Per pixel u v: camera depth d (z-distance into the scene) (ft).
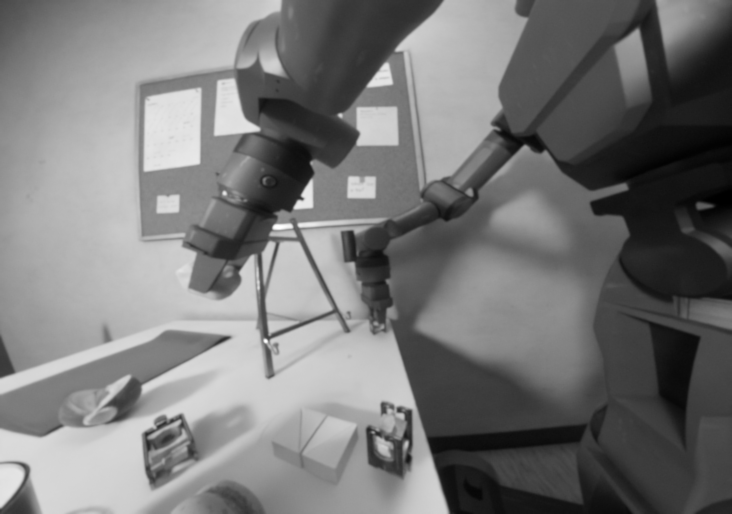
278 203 0.627
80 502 0.410
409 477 0.480
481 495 1.277
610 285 0.787
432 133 1.996
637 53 0.417
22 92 2.140
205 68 2.045
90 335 2.239
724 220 0.456
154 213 2.096
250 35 0.348
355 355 1.244
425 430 2.135
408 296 2.076
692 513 0.457
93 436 0.601
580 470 0.849
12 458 0.509
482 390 2.092
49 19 2.086
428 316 2.078
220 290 0.681
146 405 0.767
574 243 1.991
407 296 2.076
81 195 2.164
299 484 0.472
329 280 2.096
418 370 2.106
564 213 1.982
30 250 2.224
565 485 1.652
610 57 0.456
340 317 1.639
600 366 2.034
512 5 1.895
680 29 0.352
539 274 2.019
